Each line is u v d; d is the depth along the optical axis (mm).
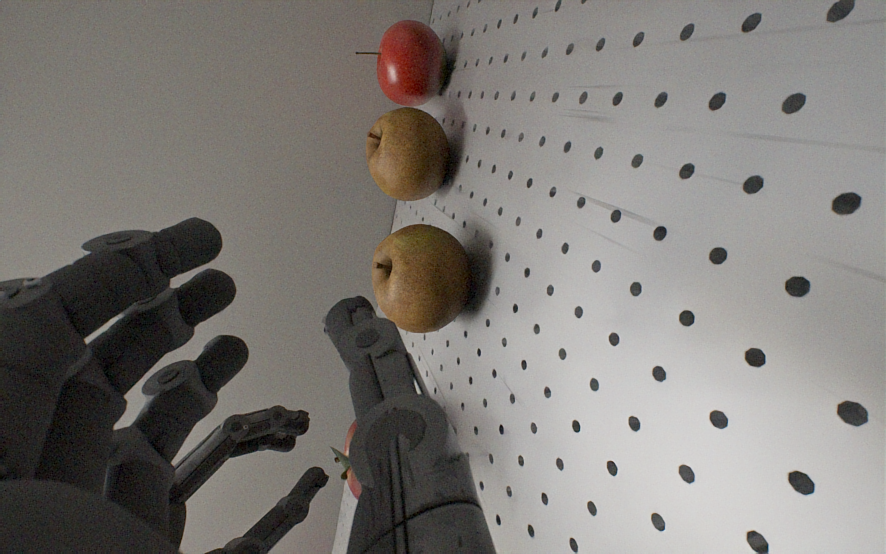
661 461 150
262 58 405
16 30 337
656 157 162
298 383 578
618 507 167
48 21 342
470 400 293
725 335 133
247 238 471
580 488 187
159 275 106
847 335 105
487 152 297
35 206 390
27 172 377
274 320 525
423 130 325
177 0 365
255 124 427
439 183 355
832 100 111
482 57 316
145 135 397
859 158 105
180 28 374
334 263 522
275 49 406
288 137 443
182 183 425
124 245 98
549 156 227
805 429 111
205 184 433
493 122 292
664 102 167
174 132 405
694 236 145
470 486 78
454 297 274
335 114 450
